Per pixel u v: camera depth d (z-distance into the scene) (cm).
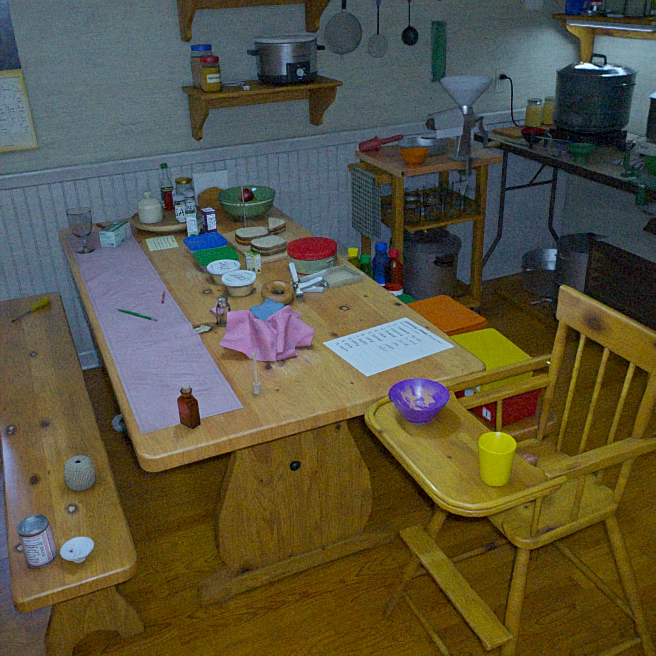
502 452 145.4
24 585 164.3
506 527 160.2
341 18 322.1
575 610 208.9
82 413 227.3
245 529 210.2
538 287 389.8
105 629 201.1
